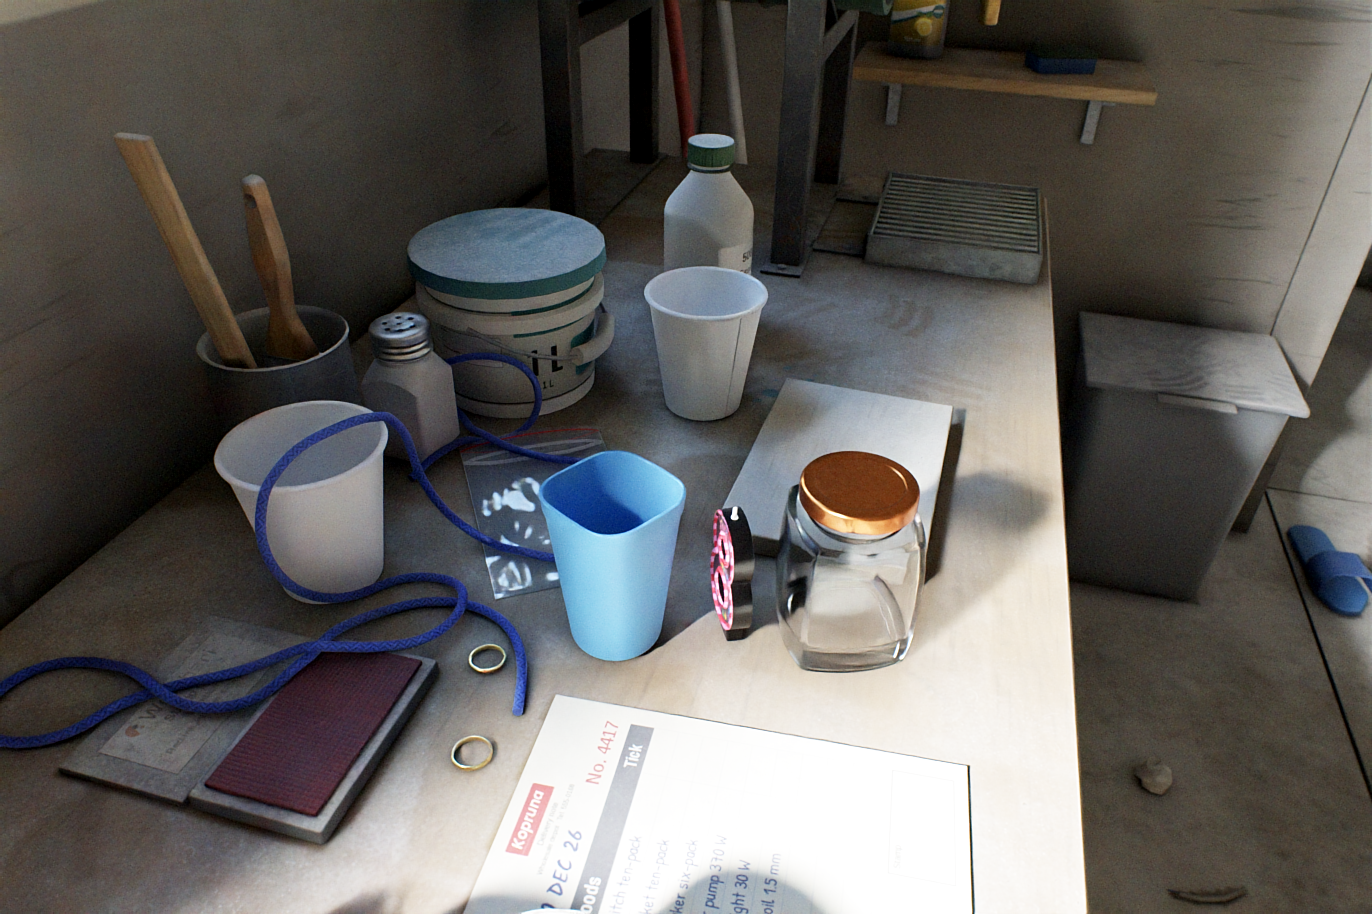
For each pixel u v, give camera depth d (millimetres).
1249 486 1701
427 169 946
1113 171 1739
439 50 931
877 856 439
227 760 460
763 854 439
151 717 491
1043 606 582
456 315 691
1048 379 810
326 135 787
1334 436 2374
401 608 561
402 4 859
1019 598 587
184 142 645
